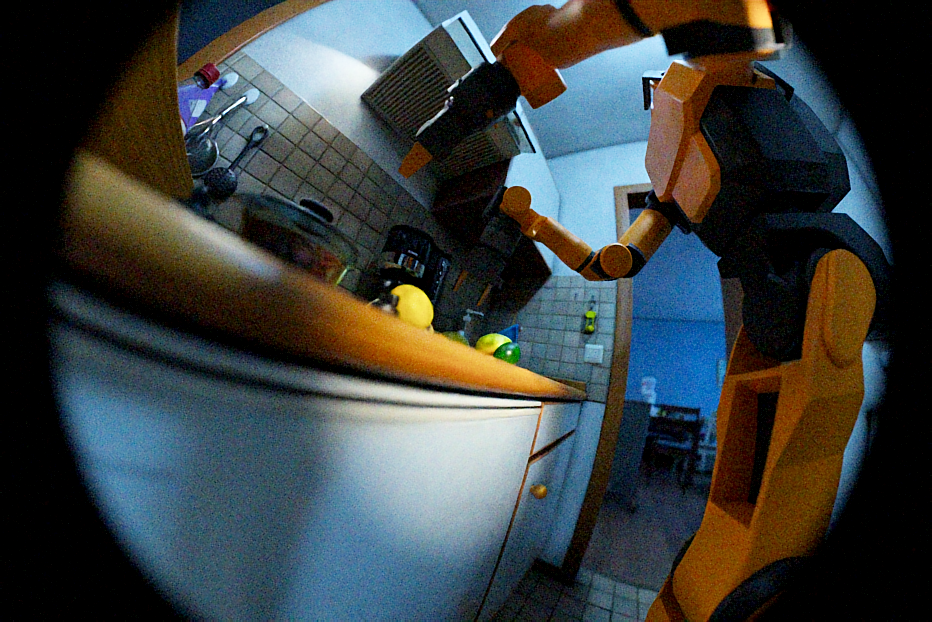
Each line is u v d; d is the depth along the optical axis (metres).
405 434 0.160
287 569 0.076
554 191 1.267
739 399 0.185
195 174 0.309
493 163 0.844
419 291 0.314
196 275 0.056
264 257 0.083
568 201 1.332
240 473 0.072
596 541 0.891
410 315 0.293
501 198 0.535
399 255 0.617
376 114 0.692
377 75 0.661
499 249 0.520
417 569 0.163
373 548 0.128
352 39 0.542
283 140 0.466
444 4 0.707
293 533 0.086
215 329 0.103
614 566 0.674
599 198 1.214
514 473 0.342
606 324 0.966
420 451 0.172
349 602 0.101
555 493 0.700
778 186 0.137
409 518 0.160
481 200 0.811
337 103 0.570
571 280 1.141
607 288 1.021
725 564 0.088
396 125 0.742
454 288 0.584
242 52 0.300
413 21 0.732
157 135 0.094
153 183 0.128
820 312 0.094
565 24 0.134
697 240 1.731
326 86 0.526
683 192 0.289
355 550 0.116
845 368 0.067
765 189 0.149
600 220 1.165
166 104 0.081
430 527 0.180
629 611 0.398
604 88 0.952
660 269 2.373
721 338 2.887
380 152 0.732
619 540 0.884
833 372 0.075
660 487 1.661
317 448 0.107
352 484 0.122
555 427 0.543
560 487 0.770
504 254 0.545
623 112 1.041
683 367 3.144
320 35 0.452
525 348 1.149
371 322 0.122
